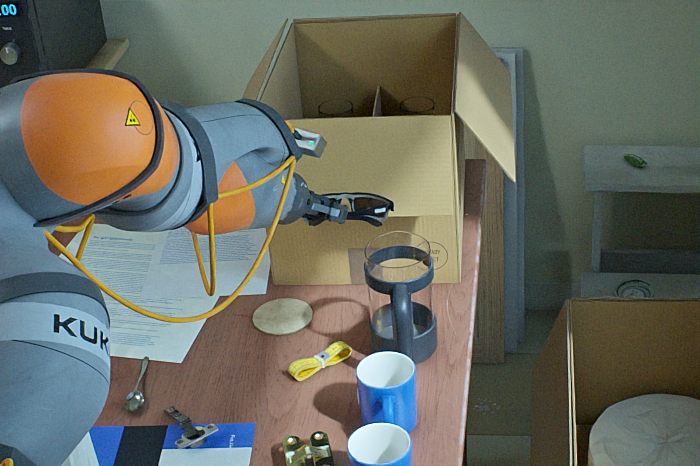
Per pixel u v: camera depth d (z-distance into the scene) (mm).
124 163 1013
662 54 2656
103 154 999
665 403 2109
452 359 1724
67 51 2511
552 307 3052
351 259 1885
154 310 1891
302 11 2722
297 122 1759
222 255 2016
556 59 2700
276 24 2748
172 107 1245
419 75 2143
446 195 1755
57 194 1009
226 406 1673
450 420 1609
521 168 2785
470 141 2734
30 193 1006
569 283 3007
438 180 1752
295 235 1872
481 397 2794
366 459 1493
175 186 1163
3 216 1003
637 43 2651
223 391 1702
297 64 2153
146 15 2778
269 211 1460
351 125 1750
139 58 2842
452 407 1632
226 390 1704
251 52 2795
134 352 1798
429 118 1734
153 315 1170
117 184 1030
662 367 2124
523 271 2882
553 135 2805
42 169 994
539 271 3014
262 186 1398
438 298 1859
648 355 2113
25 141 992
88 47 2632
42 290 929
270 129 1384
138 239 2085
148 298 1921
